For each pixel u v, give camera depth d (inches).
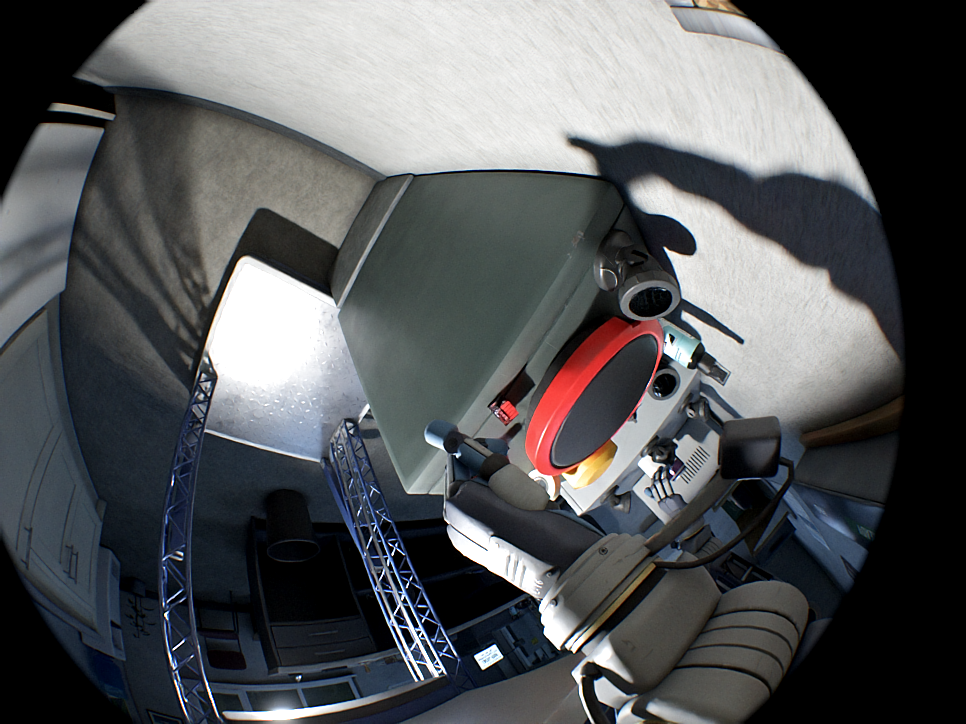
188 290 26.56
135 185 15.60
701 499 2.72
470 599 82.84
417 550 86.92
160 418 31.80
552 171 9.89
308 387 34.16
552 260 9.01
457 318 12.19
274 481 49.15
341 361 34.35
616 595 2.83
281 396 33.05
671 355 11.66
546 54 3.70
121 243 18.07
